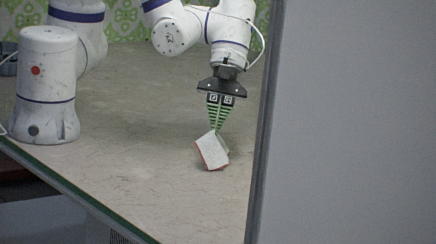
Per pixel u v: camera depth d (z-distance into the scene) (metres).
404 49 2.419
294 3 2.207
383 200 2.515
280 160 2.303
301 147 2.326
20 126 3.161
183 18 3.076
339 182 2.419
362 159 2.439
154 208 2.807
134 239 2.724
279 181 2.317
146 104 3.609
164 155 3.177
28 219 4.092
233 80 3.164
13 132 3.176
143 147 3.223
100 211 2.835
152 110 3.557
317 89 2.306
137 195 2.876
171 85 3.839
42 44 3.098
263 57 4.319
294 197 2.355
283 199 2.338
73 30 3.254
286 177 2.325
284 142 2.295
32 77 3.128
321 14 2.255
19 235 3.954
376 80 2.396
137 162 3.103
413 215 2.589
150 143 3.261
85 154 3.121
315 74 2.291
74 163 3.046
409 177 2.543
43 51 3.103
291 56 2.241
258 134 2.300
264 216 2.321
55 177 2.980
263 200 2.307
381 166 2.480
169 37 3.056
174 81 3.889
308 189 2.371
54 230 4.025
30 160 3.081
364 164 2.447
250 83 3.960
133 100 3.636
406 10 2.389
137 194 2.882
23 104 3.162
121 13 4.285
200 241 2.646
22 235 3.956
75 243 3.940
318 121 2.333
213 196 2.922
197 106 3.643
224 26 3.171
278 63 2.231
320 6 2.248
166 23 3.049
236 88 3.158
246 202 2.905
